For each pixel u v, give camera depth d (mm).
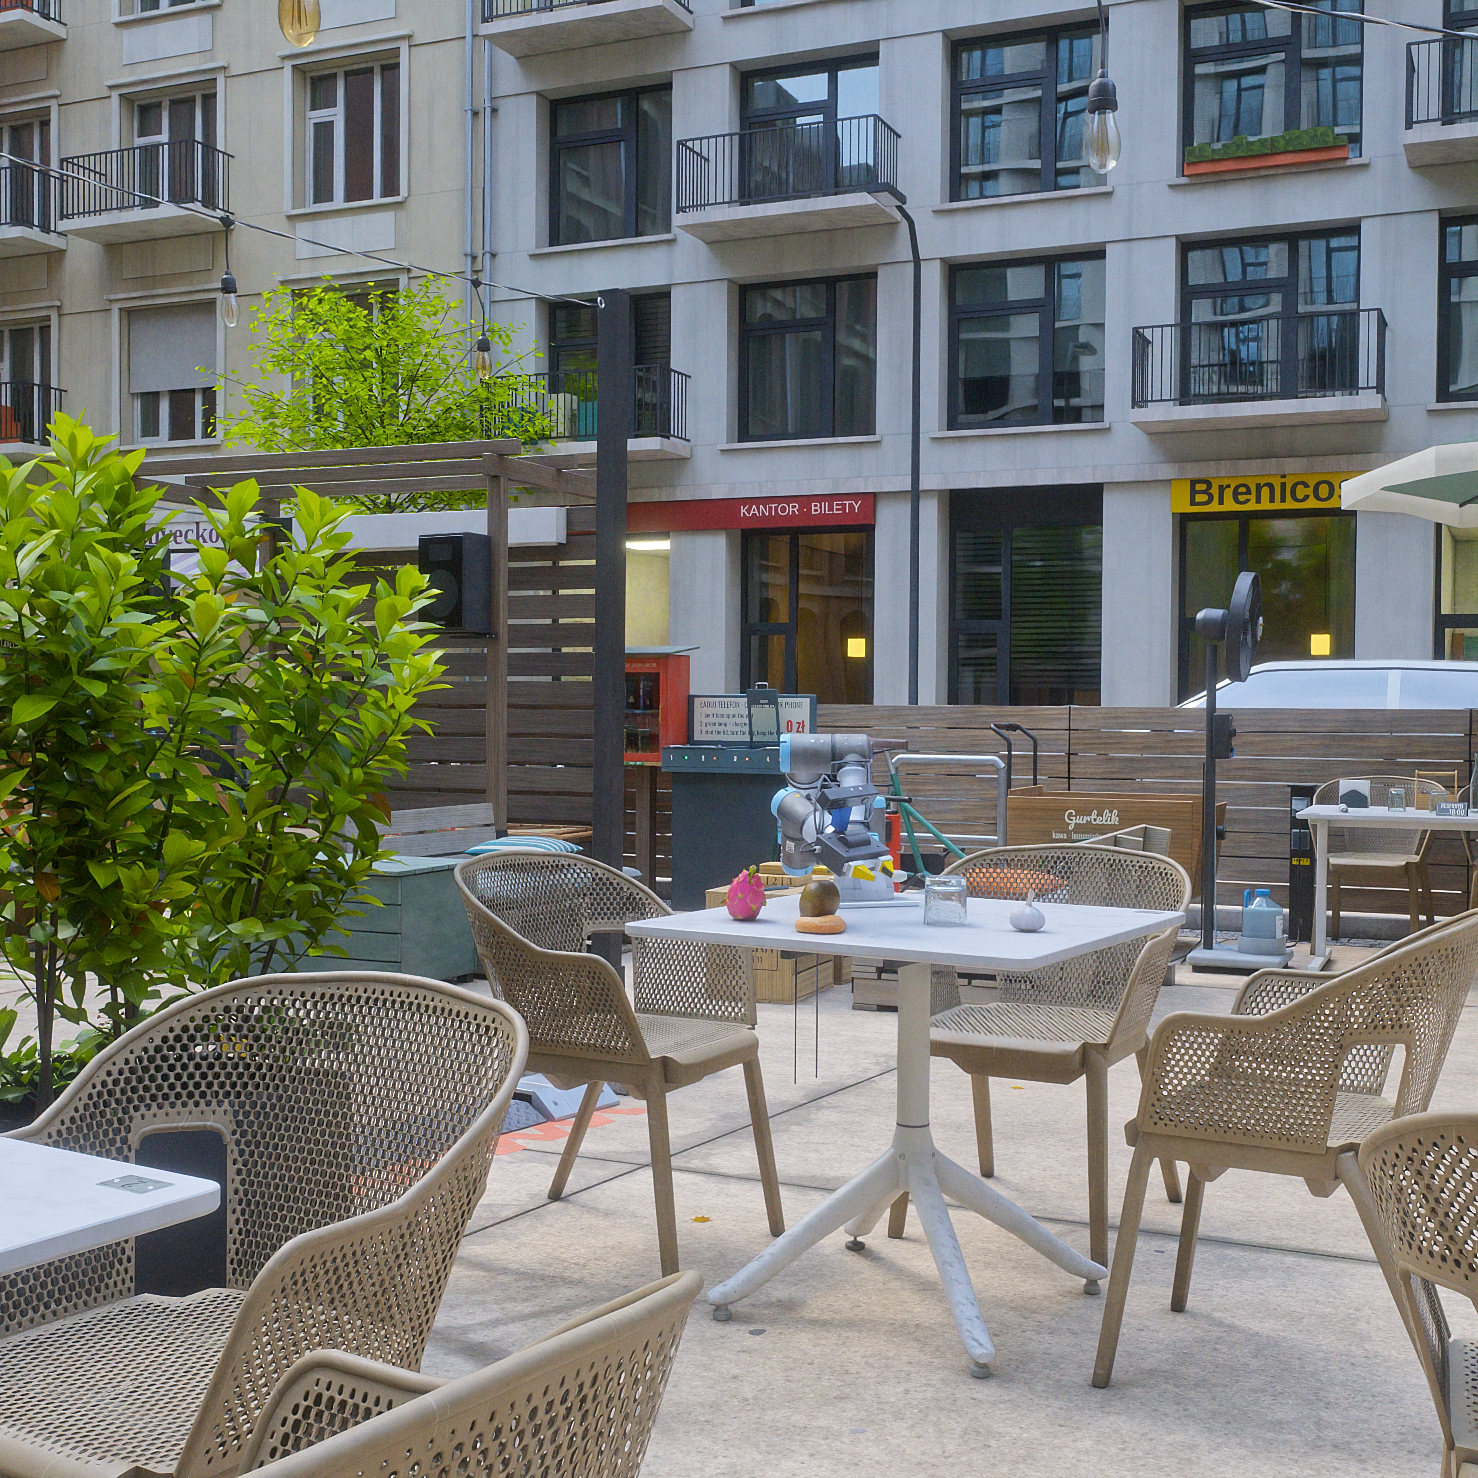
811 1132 4870
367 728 3839
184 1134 3313
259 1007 2235
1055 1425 2896
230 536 3533
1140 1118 3018
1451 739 8867
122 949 3218
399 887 6952
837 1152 4654
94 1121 2138
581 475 10101
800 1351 3219
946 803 9919
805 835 3297
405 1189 2073
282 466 9868
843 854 3190
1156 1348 3247
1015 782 9759
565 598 10576
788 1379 3085
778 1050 6022
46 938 3127
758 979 6987
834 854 3205
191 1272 3333
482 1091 2021
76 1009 3311
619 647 5587
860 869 3181
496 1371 883
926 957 3001
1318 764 9123
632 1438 1048
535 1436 945
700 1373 3110
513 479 9444
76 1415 1767
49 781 3156
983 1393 3029
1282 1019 2845
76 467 3241
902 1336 3300
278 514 11478
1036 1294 3541
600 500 5574
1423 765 8922
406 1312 1826
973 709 9848
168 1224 1463
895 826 8626
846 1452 2786
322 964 7098
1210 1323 3381
